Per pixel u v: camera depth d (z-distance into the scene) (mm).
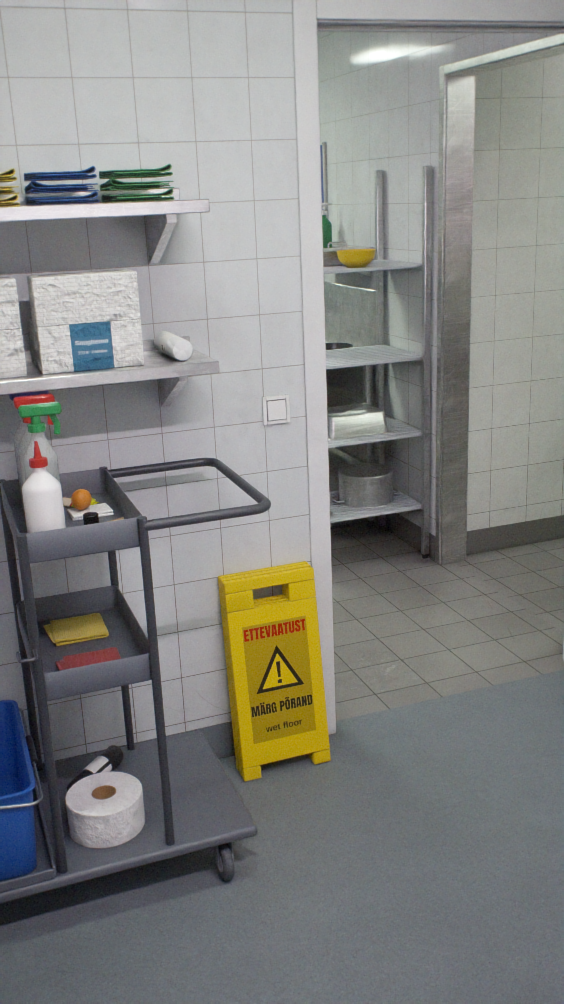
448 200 4074
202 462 2664
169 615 2872
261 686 2907
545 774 2910
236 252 2648
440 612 4045
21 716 2798
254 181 2613
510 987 2150
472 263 4257
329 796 2847
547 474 4697
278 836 2680
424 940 2292
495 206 4221
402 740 3119
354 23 2604
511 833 2654
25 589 2106
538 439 4625
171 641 2897
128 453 2696
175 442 2734
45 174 2234
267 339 2745
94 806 2413
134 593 2815
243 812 2522
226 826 2470
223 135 2554
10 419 2563
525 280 4369
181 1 2433
